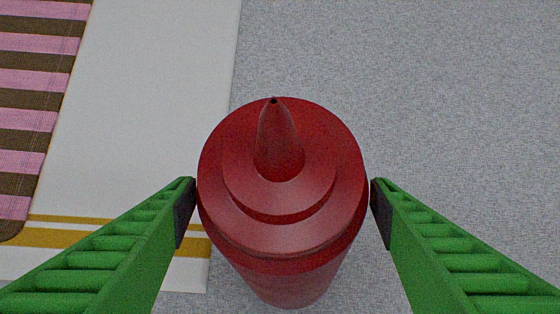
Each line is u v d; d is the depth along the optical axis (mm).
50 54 350
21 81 342
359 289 285
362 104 331
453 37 350
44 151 321
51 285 86
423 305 96
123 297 86
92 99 338
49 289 86
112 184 314
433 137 321
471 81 336
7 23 361
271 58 347
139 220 118
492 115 325
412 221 118
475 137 320
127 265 89
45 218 306
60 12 364
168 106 334
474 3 360
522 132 320
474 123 324
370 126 325
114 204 309
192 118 330
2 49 352
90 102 337
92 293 79
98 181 315
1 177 315
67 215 307
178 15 363
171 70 345
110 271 87
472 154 315
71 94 340
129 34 357
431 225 110
